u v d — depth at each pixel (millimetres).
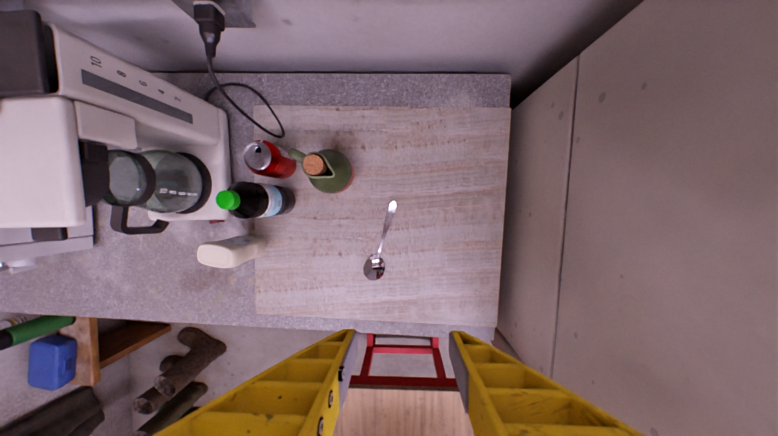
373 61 580
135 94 385
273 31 486
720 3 216
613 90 323
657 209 263
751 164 193
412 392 604
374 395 610
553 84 456
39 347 1124
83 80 322
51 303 664
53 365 1127
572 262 389
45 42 329
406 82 573
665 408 248
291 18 449
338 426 622
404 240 597
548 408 74
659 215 260
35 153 303
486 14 426
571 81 406
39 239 356
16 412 1204
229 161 594
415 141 579
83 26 488
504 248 645
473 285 597
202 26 350
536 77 630
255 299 629
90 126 329
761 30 190
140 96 393
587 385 350
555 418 74
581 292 368
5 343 973
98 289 654
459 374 95
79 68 318
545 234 464
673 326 243
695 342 225
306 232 609
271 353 1619
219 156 571
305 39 507
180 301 644
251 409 79
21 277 663
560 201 424
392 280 606
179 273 638
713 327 213
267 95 592
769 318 181
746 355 192
